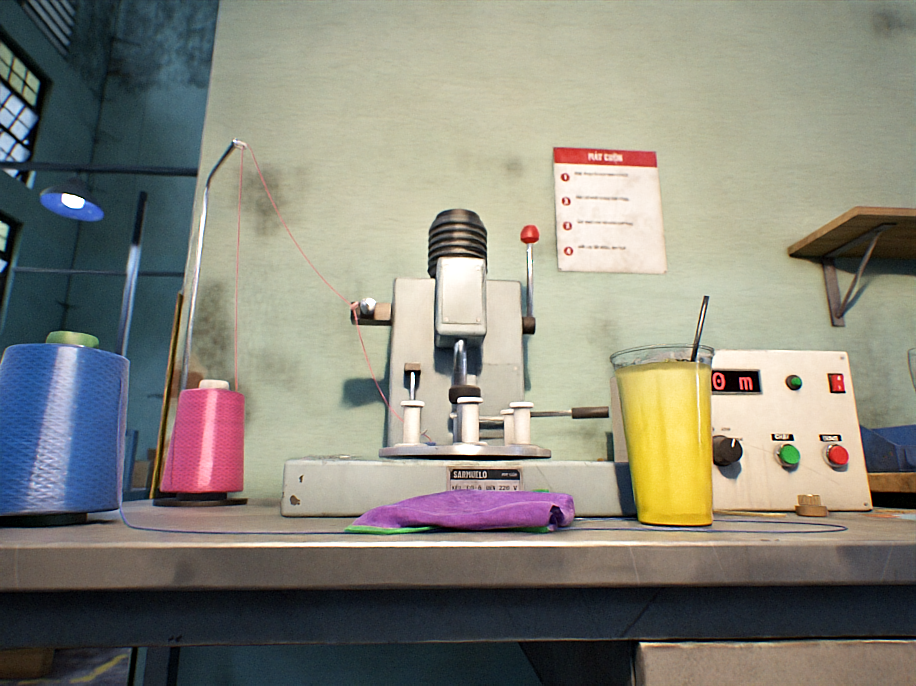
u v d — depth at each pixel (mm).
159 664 892
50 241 7313
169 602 370
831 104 1323
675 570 369
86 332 7561
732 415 712
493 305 920
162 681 886
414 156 1216
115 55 8431
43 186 7158
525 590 387
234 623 370
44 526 451
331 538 376
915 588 406
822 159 1285
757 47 1349
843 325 1181
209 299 1109
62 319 7588
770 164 1272
